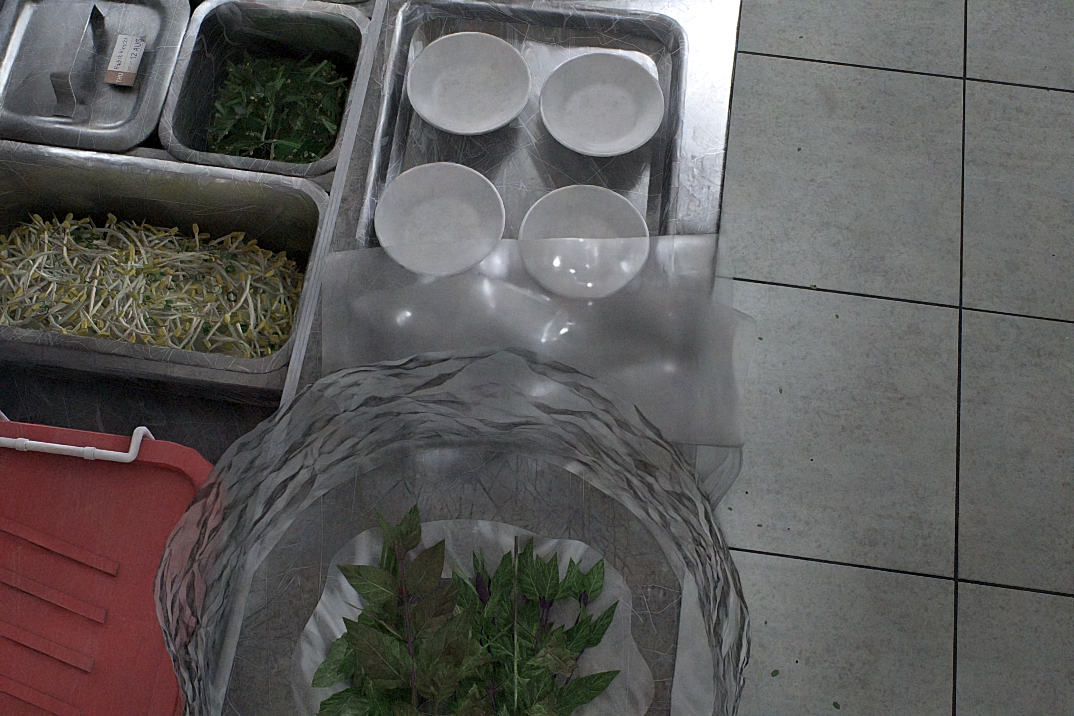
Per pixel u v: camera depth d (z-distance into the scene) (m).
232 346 1.129
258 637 0.894
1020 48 2.137
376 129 1.028
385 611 0.879
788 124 2.075
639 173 1.041
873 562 1.795
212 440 1.190
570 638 0.883
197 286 1.137
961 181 2.038
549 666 0.825
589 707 0.877
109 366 1.051
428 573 0.874
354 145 1.051
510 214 1.026
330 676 0.856
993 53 2.132
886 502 1.829
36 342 1.056
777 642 1.750
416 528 0.889
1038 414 1.883
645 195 1.033
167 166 1.122
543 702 0.817
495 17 1.086
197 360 1.051
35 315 1.123
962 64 2.123
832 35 2.144
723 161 1.048
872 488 1.837
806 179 2.035
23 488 0.929
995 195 2.027
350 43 1.210
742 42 2.137
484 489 0.937
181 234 1.167
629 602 0.906
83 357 1.054
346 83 1.225
